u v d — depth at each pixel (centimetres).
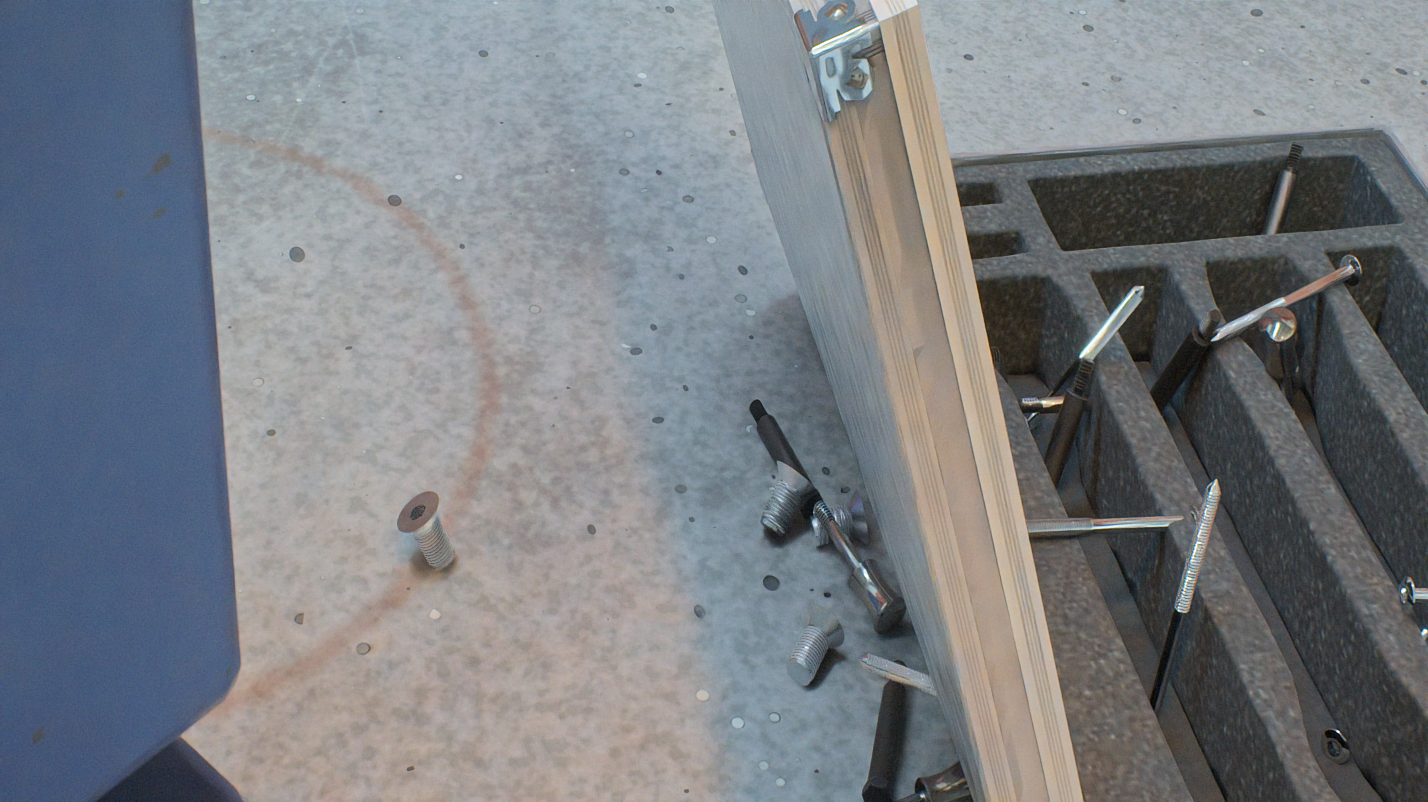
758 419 96.0
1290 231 107.0
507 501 91.8
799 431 96.5
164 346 16.5
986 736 63.9
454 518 90.8
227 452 92.8
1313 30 126.1
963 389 57.1
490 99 114.4
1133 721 76.9
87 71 15.0
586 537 90.6
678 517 91.9
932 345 56.3
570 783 80.8
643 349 100.0
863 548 91.3
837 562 90.6
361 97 113.6
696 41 120.2
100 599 16.9
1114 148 104.1
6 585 16.1
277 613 86.1
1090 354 91.6
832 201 57.1
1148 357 100.1
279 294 101.0
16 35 14.4
